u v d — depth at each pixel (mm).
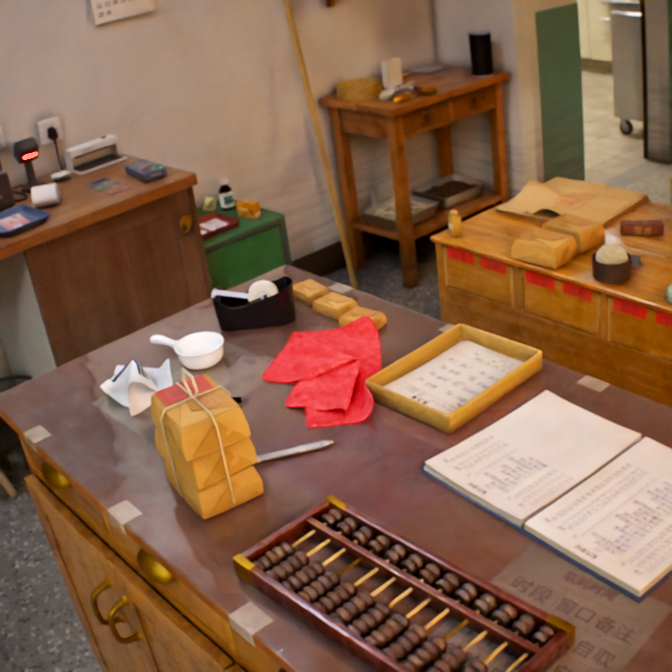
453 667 951
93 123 3343
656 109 5101
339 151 4086
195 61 3547
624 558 1067
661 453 1240
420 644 996
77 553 1654
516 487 1226
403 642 986
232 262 3458
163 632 1418
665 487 1173
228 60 3644
